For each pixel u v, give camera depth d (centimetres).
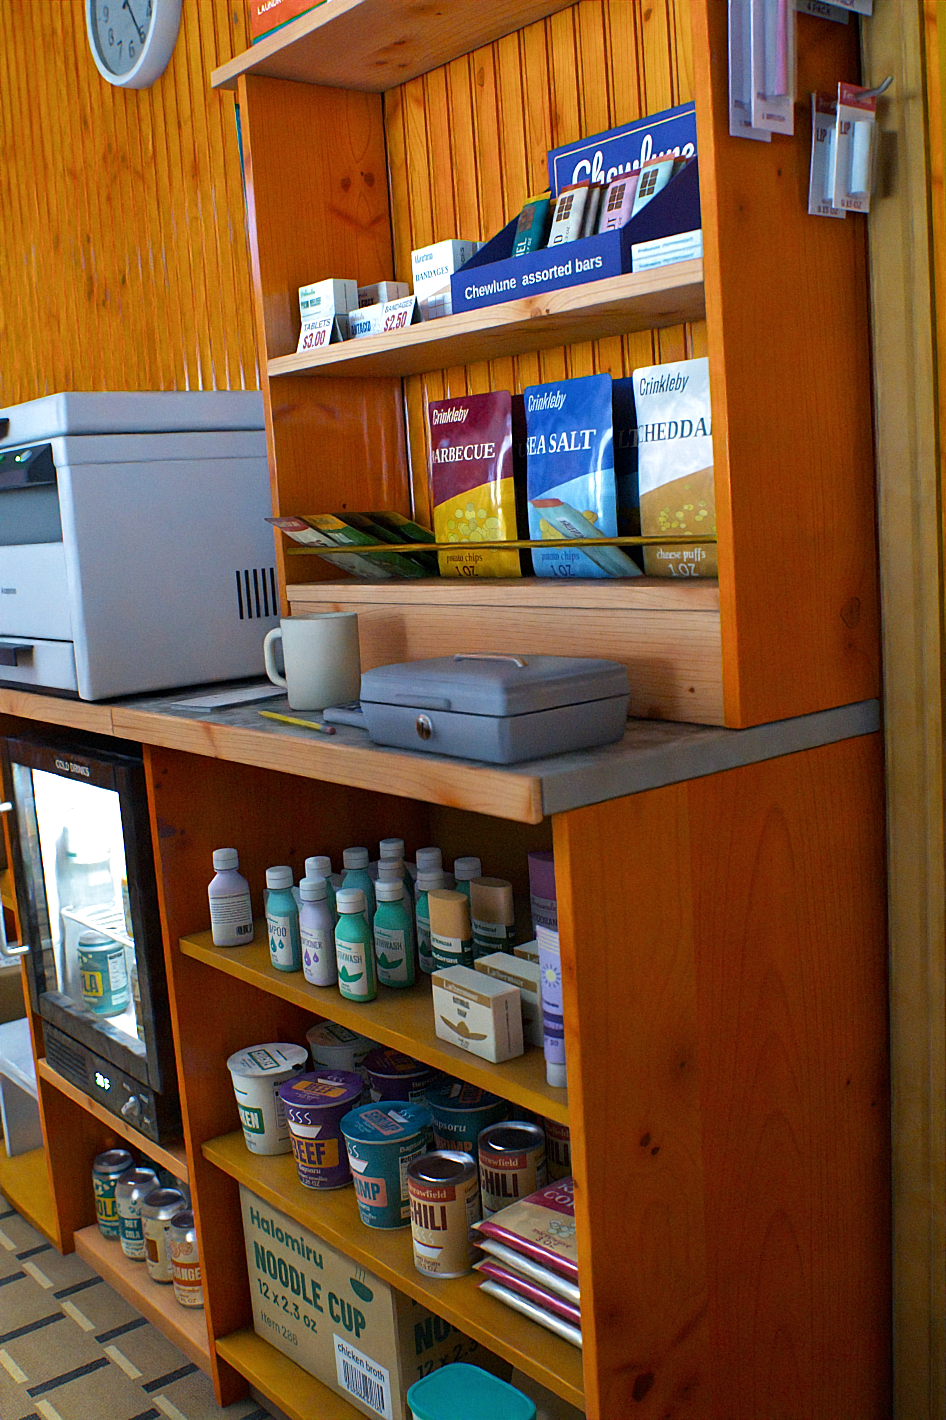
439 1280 134.1
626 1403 113.7
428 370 172.5
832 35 118.1
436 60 161.9
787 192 115.7
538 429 142.3
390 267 176.4
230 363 212.2
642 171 132.5
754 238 113.4
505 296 137.4
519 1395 138.2
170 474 164.7
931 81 115.5
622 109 143.1
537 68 151.9
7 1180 234.4
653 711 124.6
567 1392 116.7
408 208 173.1
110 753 174.7
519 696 107.7
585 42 145.7
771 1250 124.3
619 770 107.7
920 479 121.1
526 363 160.2
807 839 123.1
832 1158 129.1
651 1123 113.0
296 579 171.0
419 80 167.9
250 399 170.6
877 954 131.2
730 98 109.8
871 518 125.8
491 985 122.6
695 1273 117.9
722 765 115.1
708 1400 120.4
